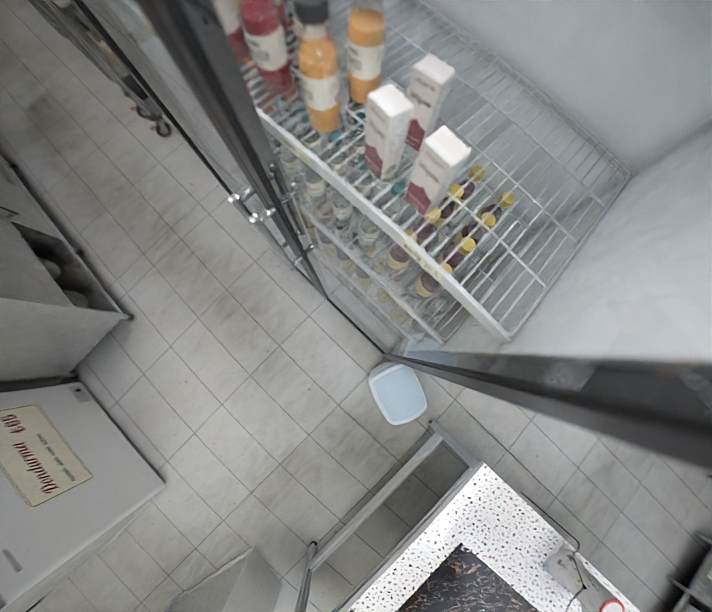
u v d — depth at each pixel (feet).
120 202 5.726
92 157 5.847
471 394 5.581
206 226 5.758
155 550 4.765
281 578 4.849
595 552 5.230
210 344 5.418
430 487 5.271
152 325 5.394
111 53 4.126
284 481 5.132
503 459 5.425
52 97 6.031
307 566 4.312
